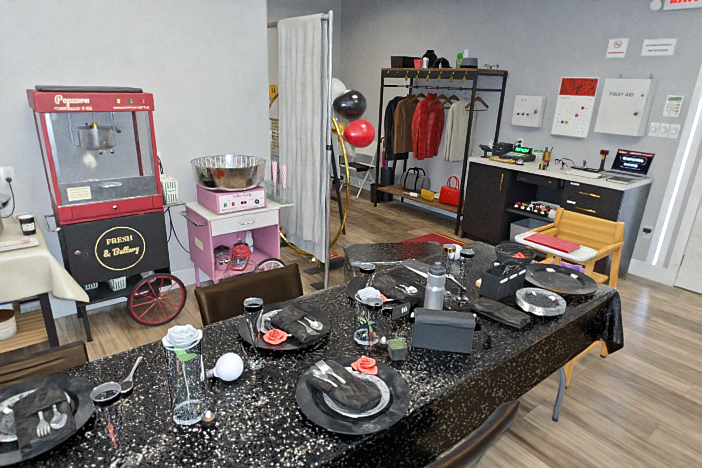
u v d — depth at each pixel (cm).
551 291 191.2
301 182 350.7
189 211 323.6
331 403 121.8
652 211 386.2
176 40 300.2
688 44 345.5
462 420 143.0
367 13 616.3
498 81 478.7
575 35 409.1
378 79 623.3
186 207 327.4
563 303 178.0
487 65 471.5
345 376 129.8
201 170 296.3
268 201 341.2
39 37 255.0
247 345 149.9
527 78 452.7
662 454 206.0
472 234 479.1
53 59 261.9
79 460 103.4
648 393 247.2
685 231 368.3
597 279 254.9
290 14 610.9
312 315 167.4
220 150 341.5
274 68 619.0
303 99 324.6
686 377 262.2
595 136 411.6
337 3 651.1
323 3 637.1
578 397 242.1
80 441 108.7
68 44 264.3
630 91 369.4
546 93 440.2
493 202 442.6
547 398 240.5
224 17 315.3
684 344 296.4
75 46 266.7
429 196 525.6
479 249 244.3
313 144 324.3
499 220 441.0
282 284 196.9
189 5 299.0
